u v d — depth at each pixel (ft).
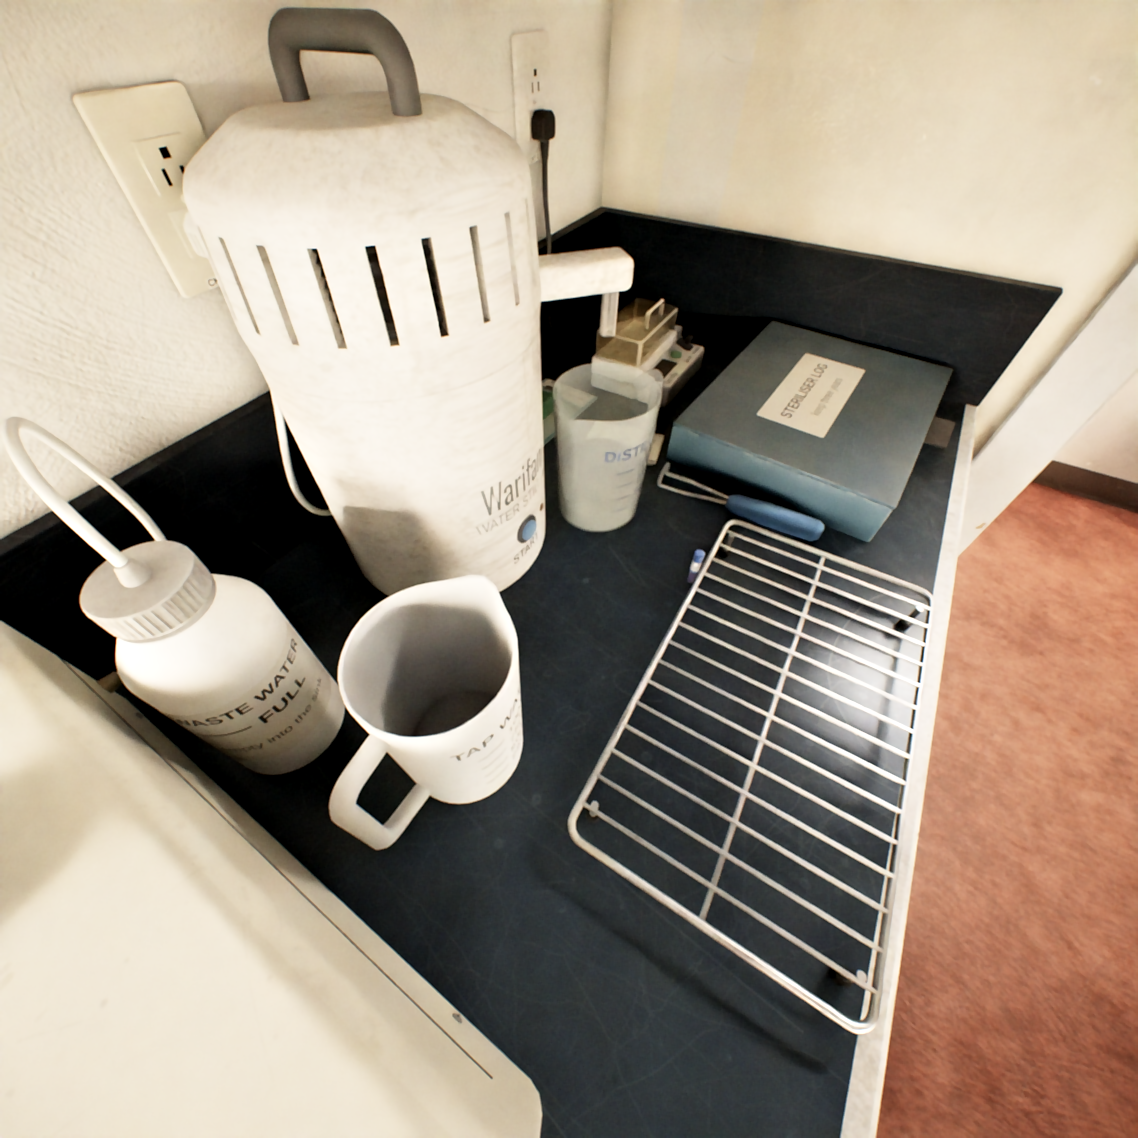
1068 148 1.722
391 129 0.804
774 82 2.008
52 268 1.028
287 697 1.095
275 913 0.663
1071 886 3.443
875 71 1.844
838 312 2.353
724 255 2.455
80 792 0.736
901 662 1.464
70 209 1.015
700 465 1.995
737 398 2.044
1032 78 1.668
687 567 1.705
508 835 1.182
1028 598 5.008
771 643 1.400
